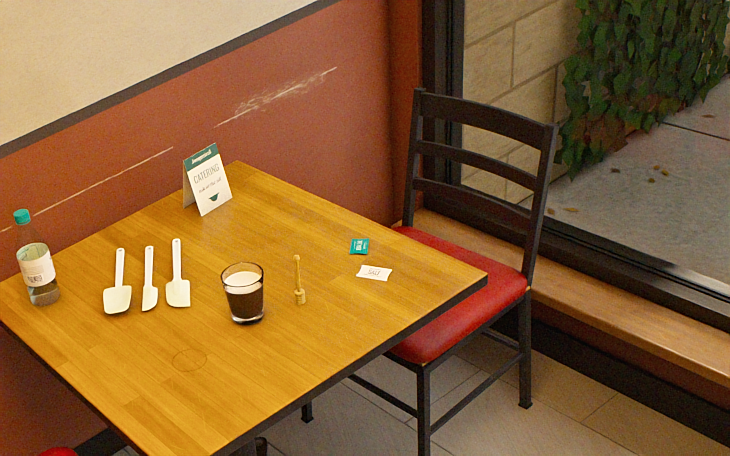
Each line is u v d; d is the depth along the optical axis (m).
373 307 1.785
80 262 2.118
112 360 1.813
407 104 2.654
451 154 2.312
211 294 1.922
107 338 1.872
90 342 1.873
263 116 2.460
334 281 1.875
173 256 2.049
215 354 1.766
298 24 2.396
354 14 2.488
